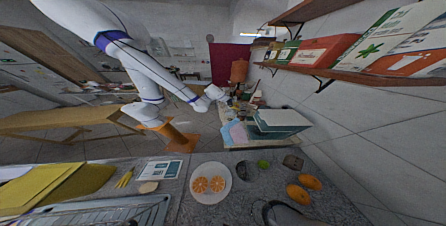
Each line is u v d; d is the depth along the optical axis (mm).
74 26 238
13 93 1643
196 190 333
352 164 339
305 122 396
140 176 396
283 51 462
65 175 280
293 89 570
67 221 288
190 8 2186
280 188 371
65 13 220
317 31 420
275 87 739
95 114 1021
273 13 2486
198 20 2371
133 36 352
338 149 375
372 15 275
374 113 284
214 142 1411
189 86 2207
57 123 883
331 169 404
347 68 270
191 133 1554
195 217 301
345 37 255
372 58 225
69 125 973
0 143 1337
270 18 2809
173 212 306
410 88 229
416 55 159
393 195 262
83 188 312
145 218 296
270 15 2608
